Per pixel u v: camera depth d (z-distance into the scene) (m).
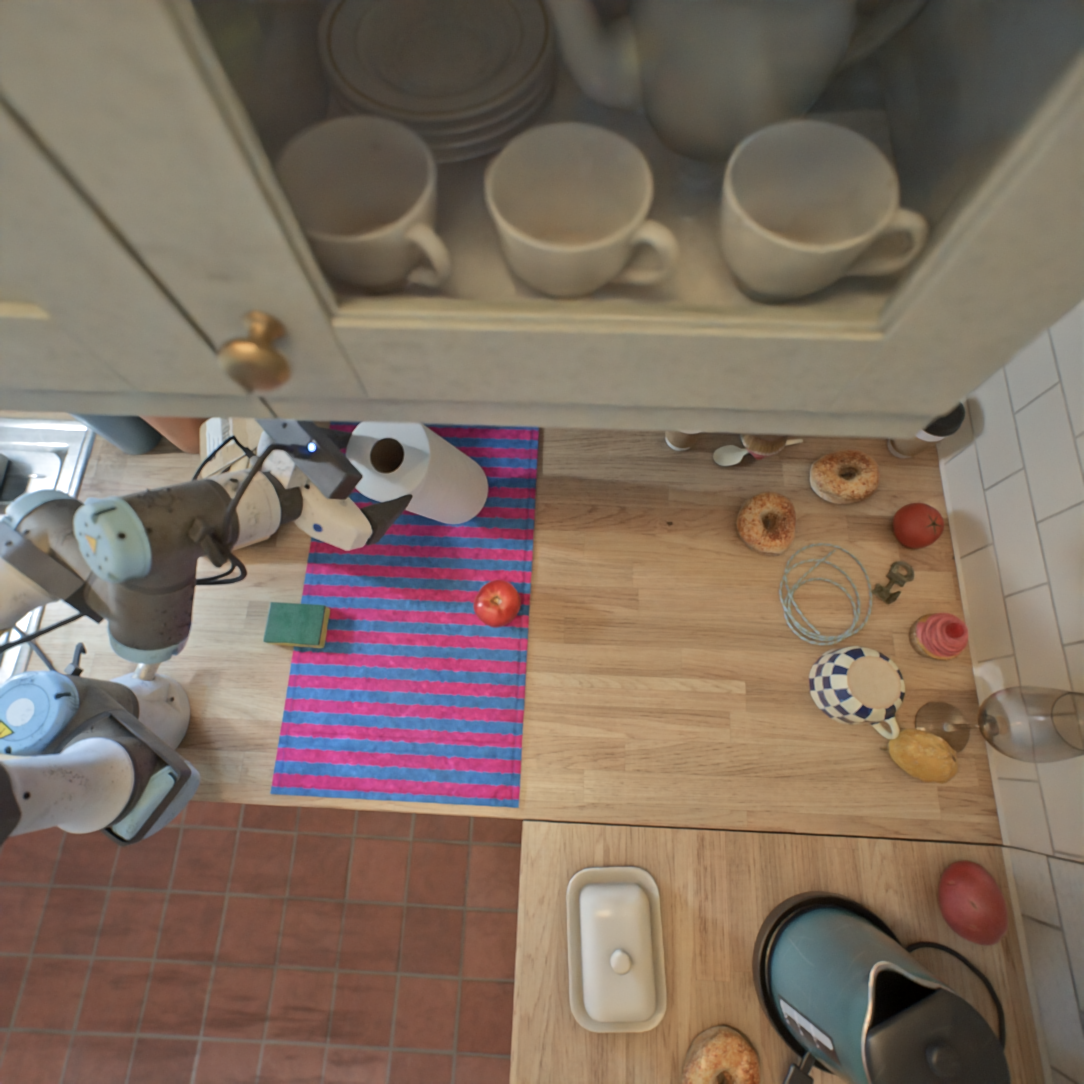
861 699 0.769
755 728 0.832
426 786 0.817
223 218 0.251
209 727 0.850
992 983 0.739
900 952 0.624
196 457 0.977
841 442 0.957
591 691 0.853
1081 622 0.683
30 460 0.987
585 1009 0.733
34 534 0.525
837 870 0.778
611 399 0.367
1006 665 0.792
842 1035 0.576
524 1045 0.731
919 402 0.353
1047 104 0.200
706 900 0.772
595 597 0.892
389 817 1.658
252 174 0.231
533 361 0.335
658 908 0.756
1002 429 0.815
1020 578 0.773
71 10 0.183
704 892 0.774
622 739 0.833
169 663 0.879
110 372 0.364
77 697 0.680
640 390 0.356
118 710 0.703
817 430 0.397
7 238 0.268
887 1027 0.545
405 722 0.842
